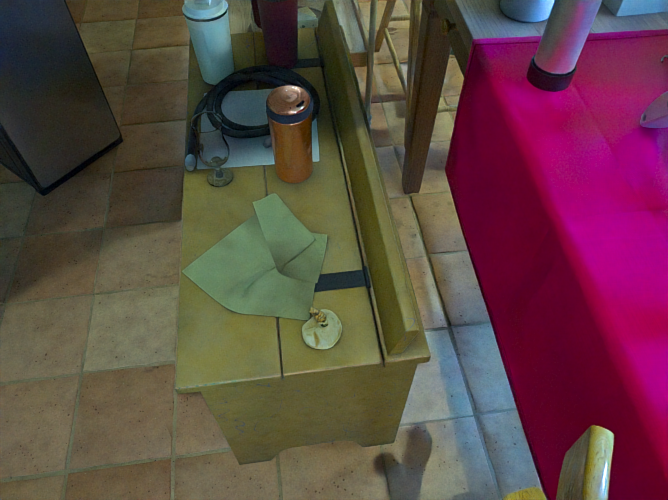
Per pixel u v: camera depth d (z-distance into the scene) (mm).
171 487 1106
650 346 467
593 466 345
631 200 570
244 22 1609
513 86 688
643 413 433
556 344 568
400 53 2028
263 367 768
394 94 1879
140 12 2208
